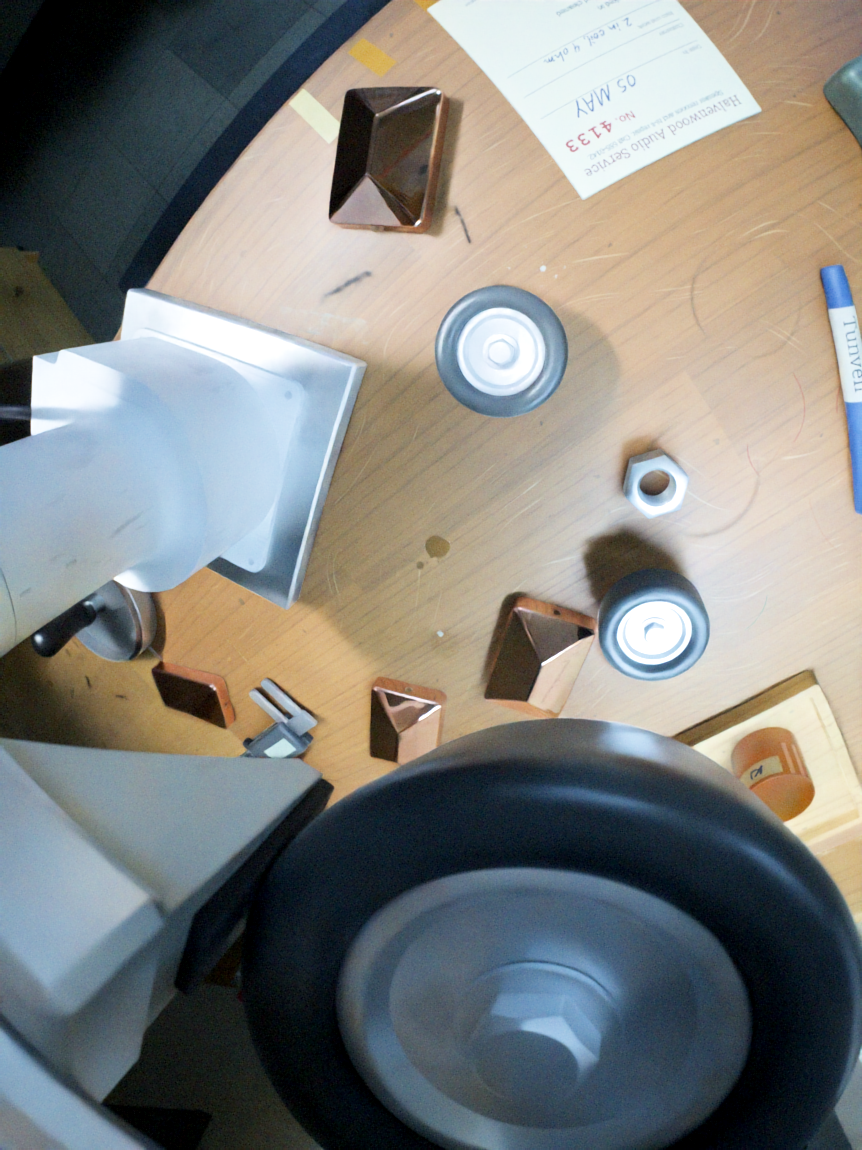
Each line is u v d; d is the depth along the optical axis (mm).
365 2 697
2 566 147
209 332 267
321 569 345
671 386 237
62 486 175
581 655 304
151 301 266
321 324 269
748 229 189
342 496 316
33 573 161
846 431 217
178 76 844
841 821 313
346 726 410
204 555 251
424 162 202
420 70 189
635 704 329
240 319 269
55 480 173
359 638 363
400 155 198
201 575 378
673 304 218
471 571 316
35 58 819
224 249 259
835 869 328
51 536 168
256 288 267
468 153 207
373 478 305
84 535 184
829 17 114
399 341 263
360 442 296
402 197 209
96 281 1168
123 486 203
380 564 331
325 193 232
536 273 229
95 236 1102
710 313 214
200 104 879
